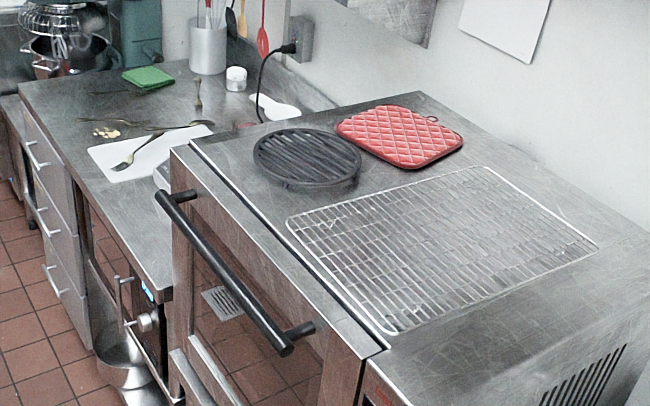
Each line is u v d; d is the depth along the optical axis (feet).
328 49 6.060
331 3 5.851
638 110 3.772
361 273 2.956
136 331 5.469
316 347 2.854
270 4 6.674
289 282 2.908
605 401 3.600
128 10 7.419
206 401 4.322
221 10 7.555
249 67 7.212
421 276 2.984
